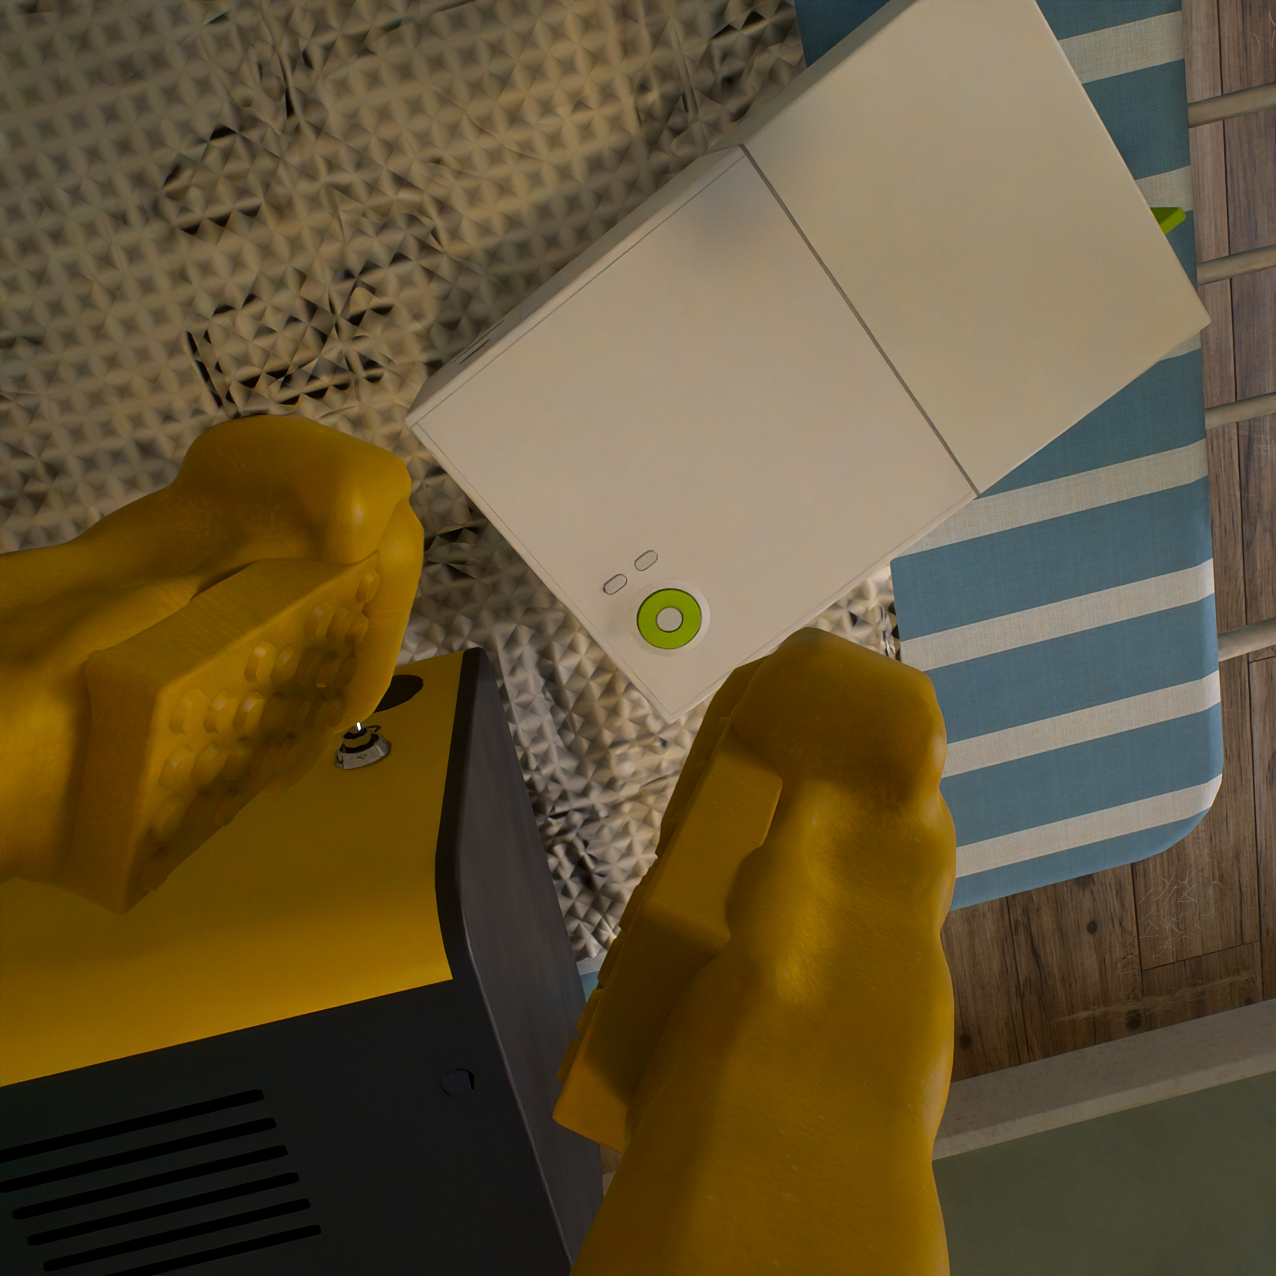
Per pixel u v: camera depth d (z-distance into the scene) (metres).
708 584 0.233
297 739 0.092
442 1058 0.181
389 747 0.227
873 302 0.217
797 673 0.083
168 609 0.074
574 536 0.226
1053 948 1.426
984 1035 1.462
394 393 0.265
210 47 0.237
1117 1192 1.302
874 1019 0.063
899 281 0.216
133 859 0.072
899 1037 0.062
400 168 0.249
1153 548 0.299
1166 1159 1.327
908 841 0.081
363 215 0.252
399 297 0.258
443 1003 0.178
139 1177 0.183
